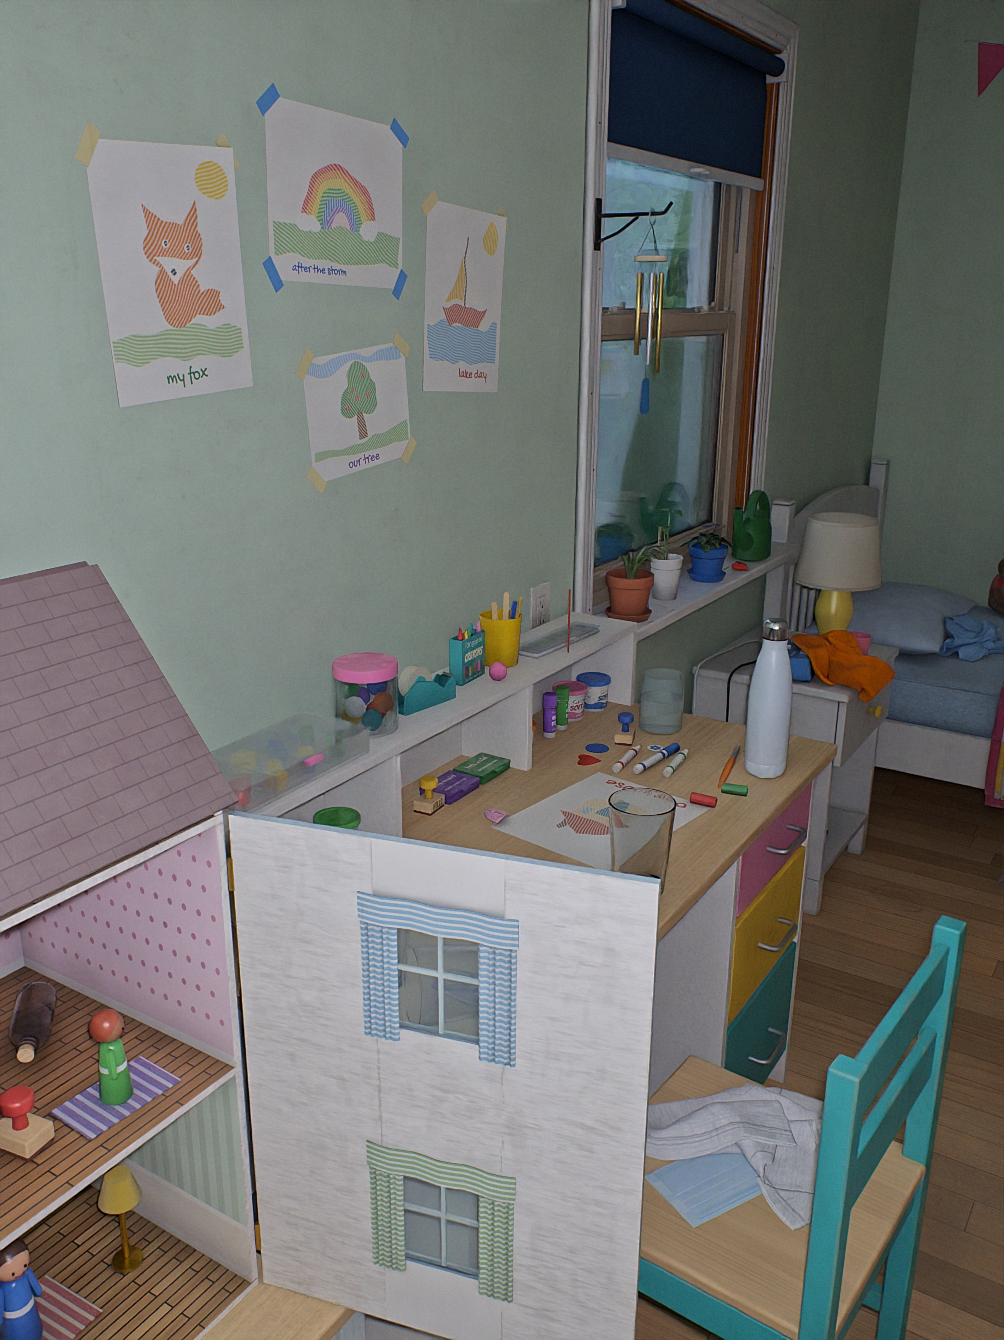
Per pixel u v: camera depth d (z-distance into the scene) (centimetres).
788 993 217.4
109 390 128.7
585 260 210.7
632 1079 96.5
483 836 168.8
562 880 93.0
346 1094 107.4
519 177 189.5
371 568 174.3
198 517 143.1
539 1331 108.3
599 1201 101.5
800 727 276.6
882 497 396.5
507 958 96.6
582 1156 100.6
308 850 100.5
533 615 217.6
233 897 150.9
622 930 92.6
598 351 220.3
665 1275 133.0
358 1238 112.5
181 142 131.1
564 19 192.6
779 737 186.5
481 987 98.3
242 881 103.9
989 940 277.4
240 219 140.5
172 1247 122.2
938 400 384.8
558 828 171.2
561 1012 96.8
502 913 95.8
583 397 218.2
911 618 329.1
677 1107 156.2
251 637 154.8
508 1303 108.6
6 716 91.4
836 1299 120.3
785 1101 154.1
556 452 215.4
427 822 173.2
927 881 305.4
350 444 165.1
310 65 145.9
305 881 101.6
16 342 118.1
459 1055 101.7
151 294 131.2
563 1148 101.0
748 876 182.9
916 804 352.1
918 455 392.9
